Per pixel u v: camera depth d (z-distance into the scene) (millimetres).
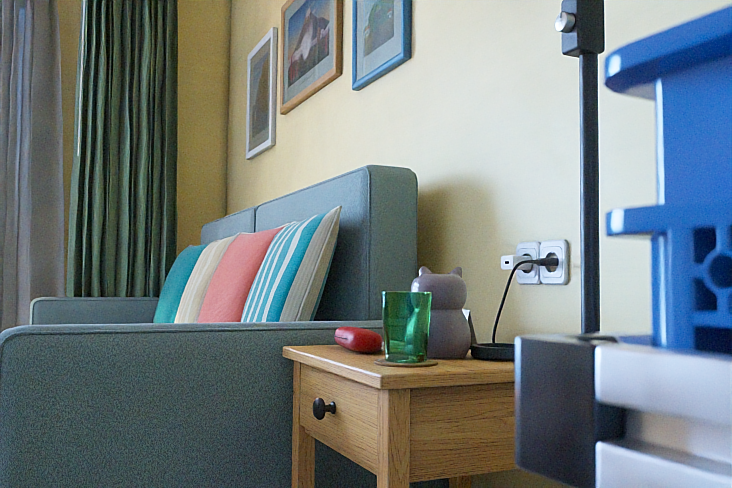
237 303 1898
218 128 3658
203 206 3603
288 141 2696
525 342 140
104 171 3261
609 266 1115
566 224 1213
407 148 1776
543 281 1251
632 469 115
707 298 119
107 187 3188
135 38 3323
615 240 1105
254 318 1575
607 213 138
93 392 1162
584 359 126
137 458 1184
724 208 113
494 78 1431
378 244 1508
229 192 3583
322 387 1129
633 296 1067
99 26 3322
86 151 3188
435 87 1655
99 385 1167
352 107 2120
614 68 136
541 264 1215
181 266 2866
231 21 3690
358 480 1353
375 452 939
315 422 1153
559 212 1231
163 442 1205
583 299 814
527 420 138
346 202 1595
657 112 138
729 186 123
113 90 3219
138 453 1185
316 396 1153
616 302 1098
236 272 1964
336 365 1025
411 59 1774
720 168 125
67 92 3357
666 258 134
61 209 3226
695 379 105
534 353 137
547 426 133
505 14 1403
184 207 3562
